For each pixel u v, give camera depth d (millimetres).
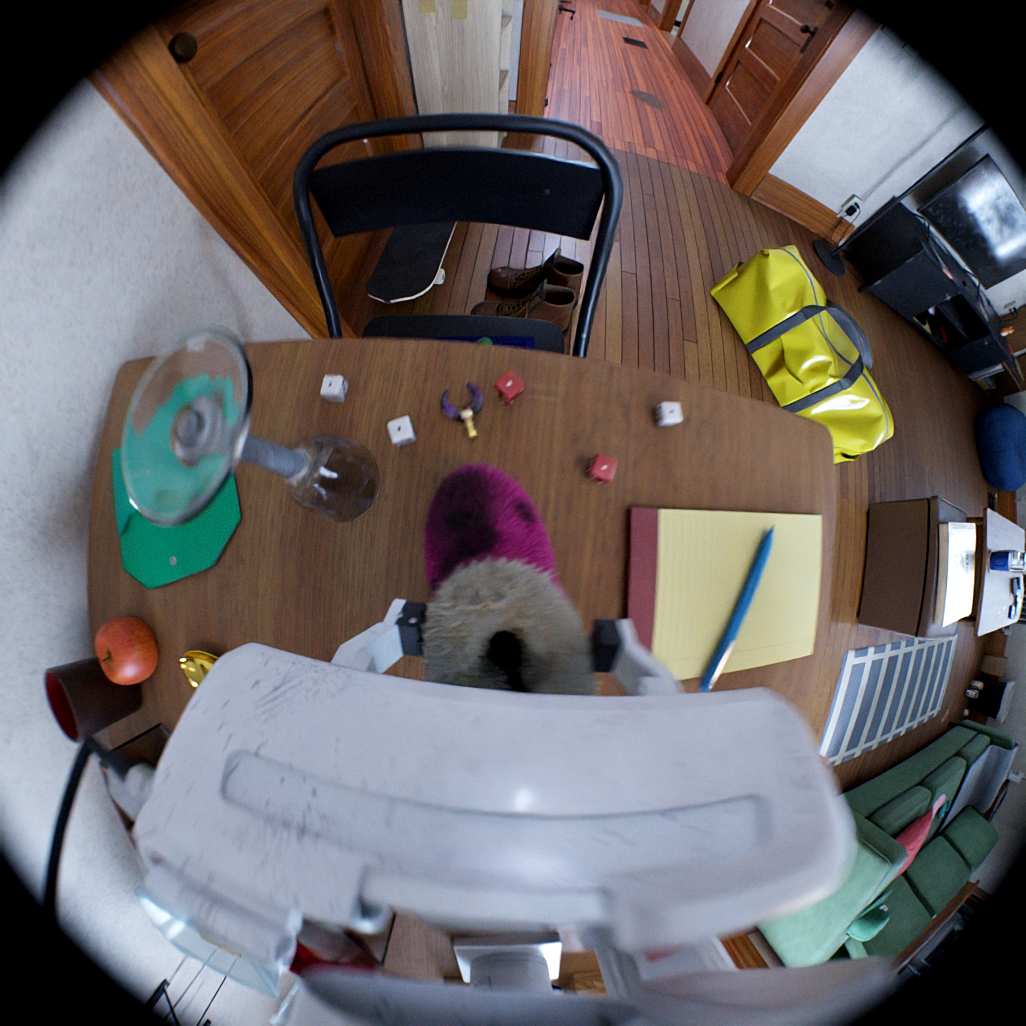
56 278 119
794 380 882
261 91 274
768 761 71
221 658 89
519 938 214
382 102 615
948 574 626
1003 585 633
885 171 574
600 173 274
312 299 652
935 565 680
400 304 1004
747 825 57
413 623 131
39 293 105
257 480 235
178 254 280
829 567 256
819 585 254
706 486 252
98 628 214
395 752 75
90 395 218
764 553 236
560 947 205
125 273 210
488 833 61
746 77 765
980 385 1161
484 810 65
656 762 76
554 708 92
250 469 235
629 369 254
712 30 747
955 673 1078
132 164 133
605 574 245
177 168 191
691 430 254
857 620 1034
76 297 155
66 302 144
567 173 283
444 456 244
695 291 1063
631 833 60
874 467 1077
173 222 245
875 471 1076
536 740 83
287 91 329
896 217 702
